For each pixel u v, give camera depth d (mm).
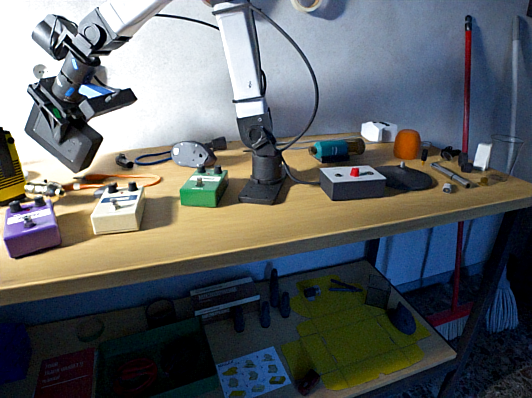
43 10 729
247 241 475
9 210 475
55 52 561
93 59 578
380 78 1093
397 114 1173
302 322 1041
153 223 519
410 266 1538
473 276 1721
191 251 449
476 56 1188
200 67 898
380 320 1049
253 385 838
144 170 745
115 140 899
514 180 721
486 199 622
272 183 642
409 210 574
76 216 536
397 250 1461
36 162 793
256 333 1001
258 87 577
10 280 380
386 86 1113
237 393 816
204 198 563
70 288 395
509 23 1179
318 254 1312
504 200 618
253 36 561
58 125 637
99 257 431
